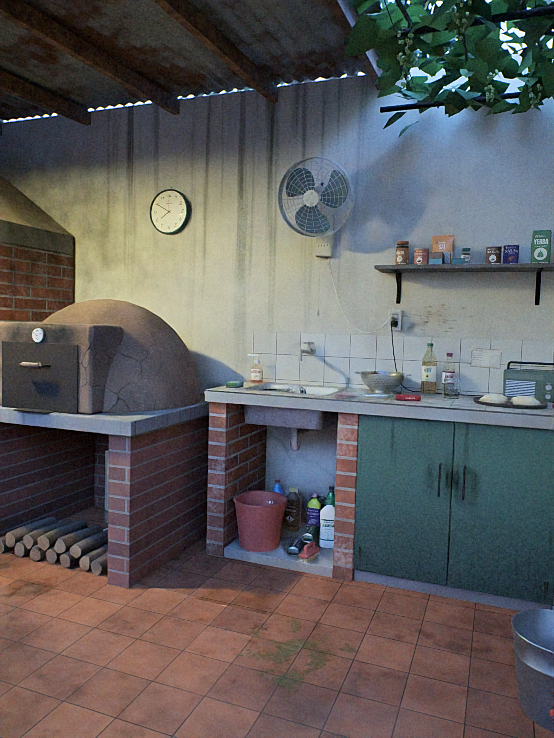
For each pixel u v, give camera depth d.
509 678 2.020
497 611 2.505
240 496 3.118
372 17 2.265
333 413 3.025
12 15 2.361
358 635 2.275
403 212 3.131
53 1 2.425
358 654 2.142
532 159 2.890
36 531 2.953
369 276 3.216
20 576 2.713
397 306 3.169
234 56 2.803
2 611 2.383
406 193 3.120
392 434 2.644
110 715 1.771
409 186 3.113
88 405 2.647
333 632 2.292
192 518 3.144
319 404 2.732
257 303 3.469
